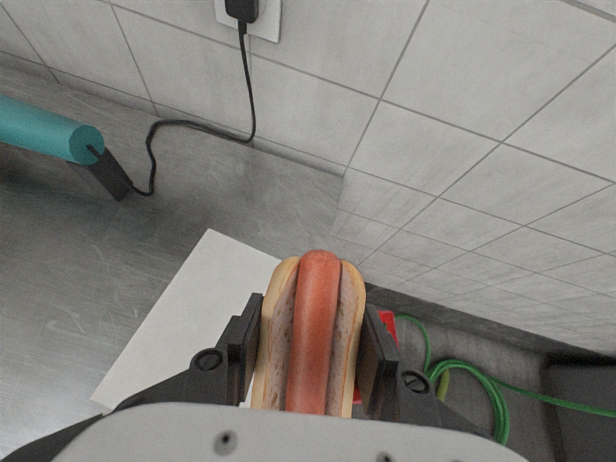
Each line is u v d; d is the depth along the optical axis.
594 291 0.673
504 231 0.548
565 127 0.334
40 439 0.062
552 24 0.252
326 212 0.436
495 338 1.310
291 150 0.491
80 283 0.315
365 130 0.412
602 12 0.237
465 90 0.324
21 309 0.292
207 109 0.453
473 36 0.275
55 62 0.444
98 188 0.343
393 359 0.090
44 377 0.270
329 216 0.434
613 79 0.278
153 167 0.402
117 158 0.403
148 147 0.417
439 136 0.389
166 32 0.352
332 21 0.294
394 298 1.138
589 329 0.906
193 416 0.051
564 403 0.827
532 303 0.832
